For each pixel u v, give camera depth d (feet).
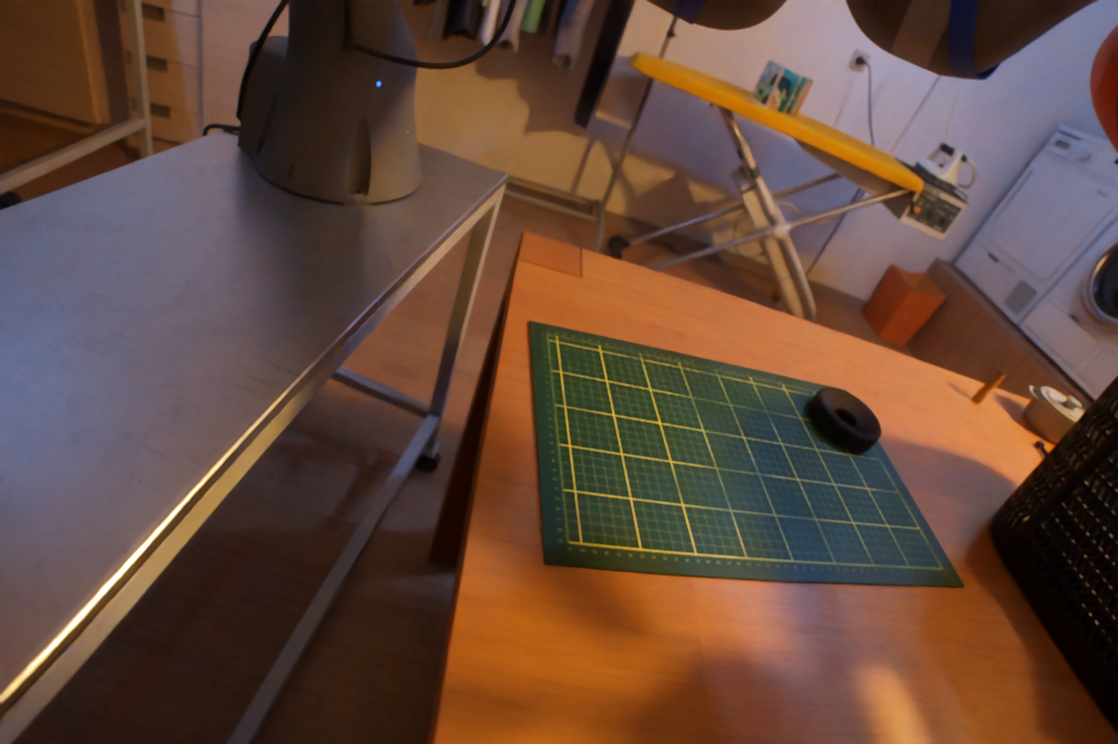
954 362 8.512
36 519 0.973
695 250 9.708
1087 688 1.454
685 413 1.913
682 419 1.883
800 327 2.755
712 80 6.599
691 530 1.518
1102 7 6.802
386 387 4.177
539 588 1.264
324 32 1.932
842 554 1.604
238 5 5.858
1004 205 8.388
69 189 1.822
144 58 5.975
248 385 1.418
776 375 2.296
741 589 1.417
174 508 1.098
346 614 3.441
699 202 9.186
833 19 7.250
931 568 1.663
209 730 2.674
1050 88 7.496
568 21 6.201
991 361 7.782
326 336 1.653
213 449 1.240
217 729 2.691
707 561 1.449
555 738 1.010
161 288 1.586
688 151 8.665
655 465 1.676
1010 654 1.477
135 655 2.818
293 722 2.848
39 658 0.811
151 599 3.079
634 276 2.608
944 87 7.654
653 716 1.095
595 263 2.591
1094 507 1.516
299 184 2.223
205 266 1.727
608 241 8.688
